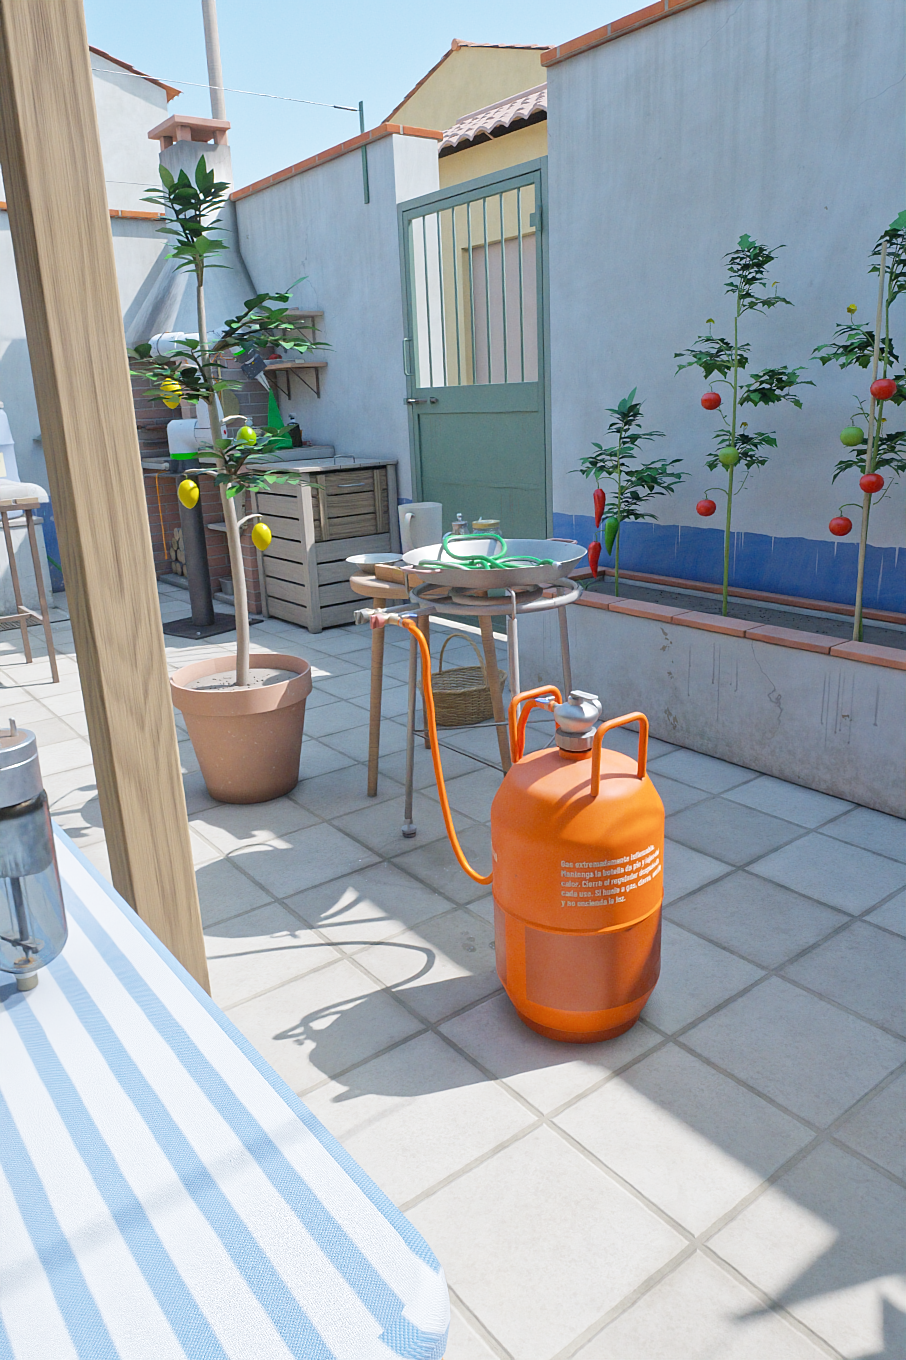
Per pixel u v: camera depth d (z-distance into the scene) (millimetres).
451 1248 1264
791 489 3036
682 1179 1359
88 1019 380
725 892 2128
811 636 2605
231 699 2549
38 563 3875
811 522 3003
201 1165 304
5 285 5536
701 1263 1225
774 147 2841
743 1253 1236
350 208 4640
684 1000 1759
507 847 1587
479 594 2630
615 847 1519
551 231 3626
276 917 2107
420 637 1902
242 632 2693
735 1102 1501
